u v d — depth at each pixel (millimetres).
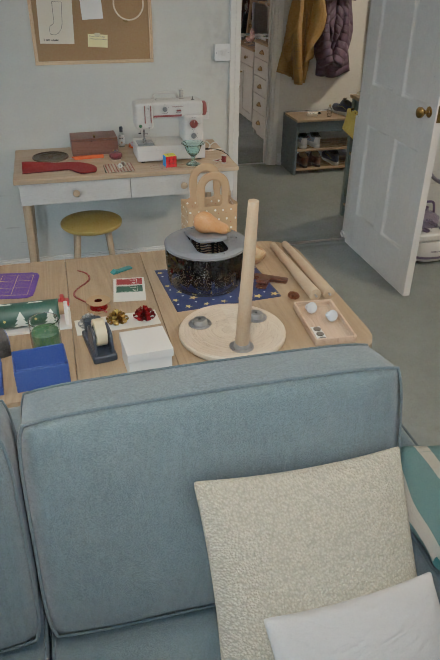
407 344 3116
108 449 1140
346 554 1177
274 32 5153
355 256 4014
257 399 1194
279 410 1205
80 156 3228
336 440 1262
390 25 3346
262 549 1154
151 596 1274
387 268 3672
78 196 3024
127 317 1831
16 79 3224
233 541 1158
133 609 1275
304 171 5563
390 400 1279
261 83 6231
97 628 1287
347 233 4139
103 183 3049
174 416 1159
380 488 1230
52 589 1226
